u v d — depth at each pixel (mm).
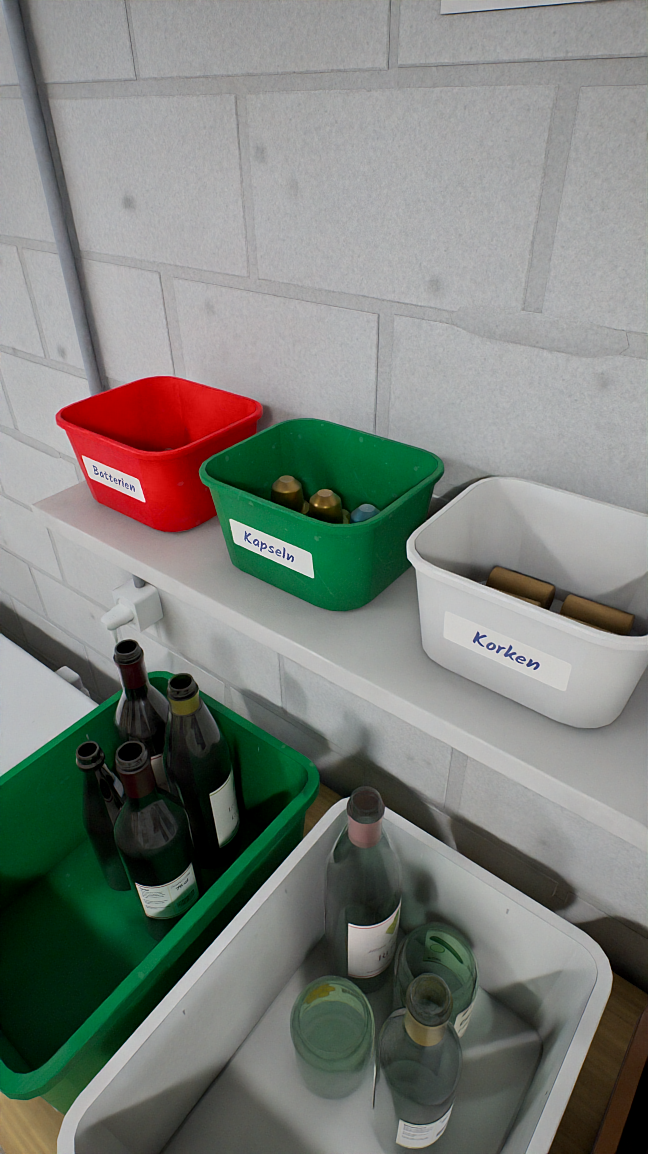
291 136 507
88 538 590
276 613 494
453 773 761
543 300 451
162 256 654
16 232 785
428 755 772
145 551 564
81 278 749
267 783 814
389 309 527
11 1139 618
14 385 965
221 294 629
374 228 501
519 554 501
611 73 370
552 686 386
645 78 362
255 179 545
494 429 519
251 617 490
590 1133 613
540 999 656
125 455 546
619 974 746
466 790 760
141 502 575
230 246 595
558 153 404
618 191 393
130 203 646
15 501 1167
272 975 684
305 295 571
